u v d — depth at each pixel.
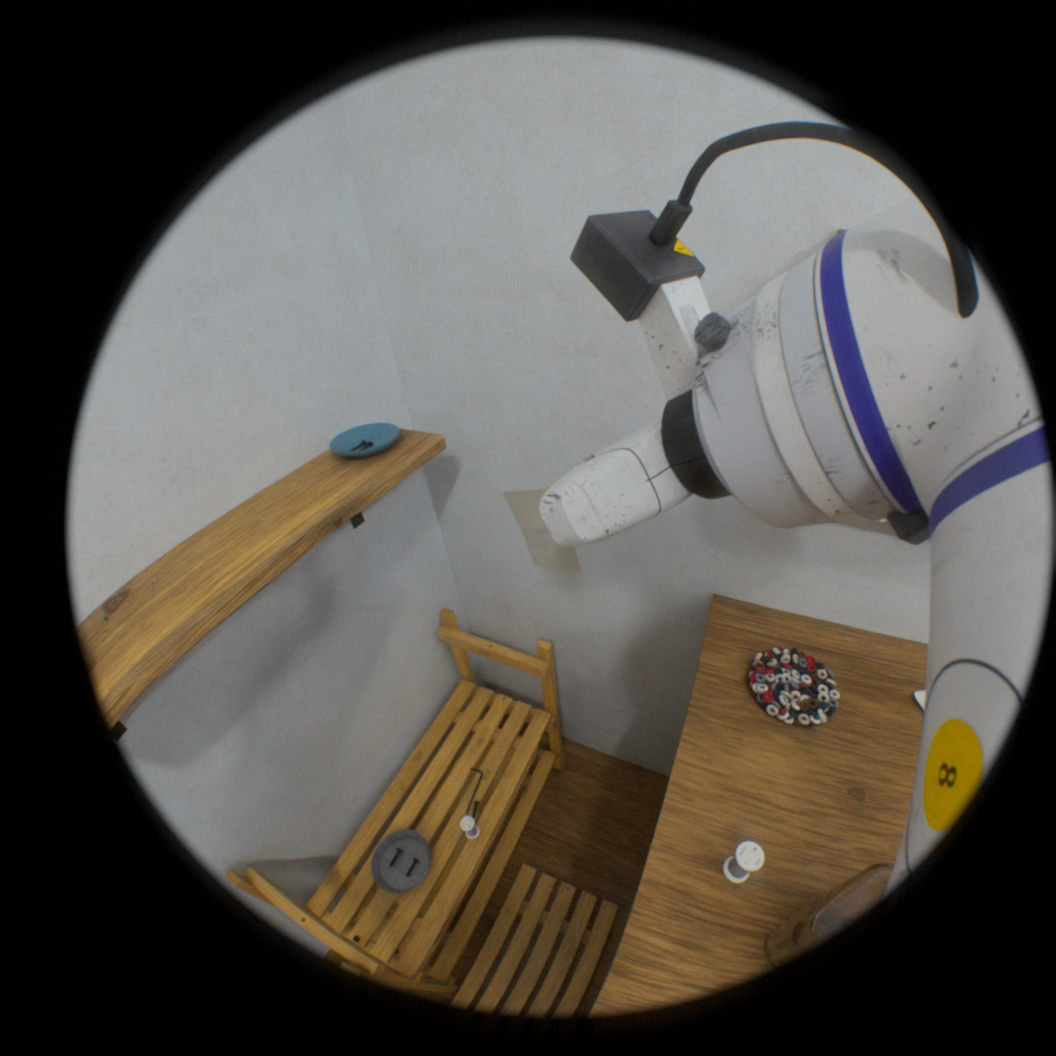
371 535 0.742
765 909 0.362
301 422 0.571
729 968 0.320
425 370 0.692
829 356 0.107
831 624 0.642
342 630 0.720
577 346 0.567
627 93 0.376
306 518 0.473
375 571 0.768
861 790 0.443
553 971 0.790
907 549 0.534
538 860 1.008
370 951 0.620
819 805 0.437
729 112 0.354
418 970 0.598
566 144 0.429
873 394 0.101
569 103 0.401
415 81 0.431
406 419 0.761
